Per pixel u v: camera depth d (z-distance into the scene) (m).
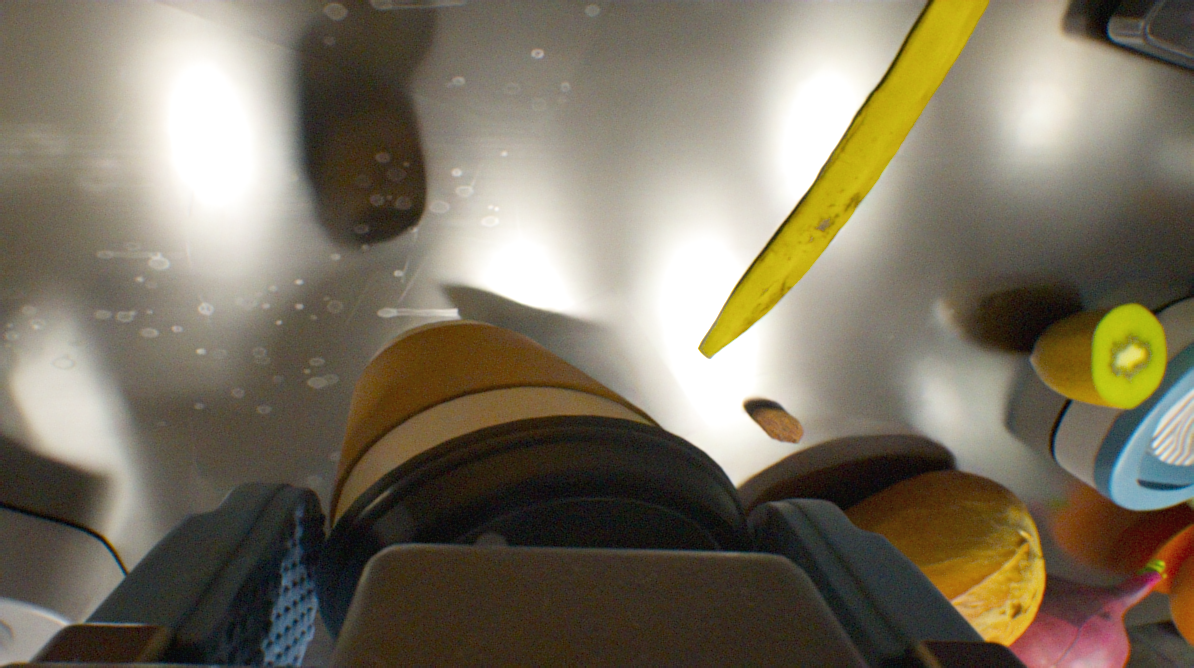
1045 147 0.303
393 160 0.247
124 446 0.278
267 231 0.249
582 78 0.247
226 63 0.221
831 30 0.257
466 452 0.112
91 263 0.242
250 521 0.109
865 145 0.279
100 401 0.267
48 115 0.217
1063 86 0.290
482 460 0.111
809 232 0.292
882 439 0.371
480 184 0.257
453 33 0.231
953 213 0.309
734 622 0.052
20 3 0.202
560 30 0.237
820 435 0.359
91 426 0.271
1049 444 0.403
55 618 0.255
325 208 0.250
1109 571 0.485
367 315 0.273
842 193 0.286
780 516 0.124
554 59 0.242
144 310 0.254
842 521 0.121
